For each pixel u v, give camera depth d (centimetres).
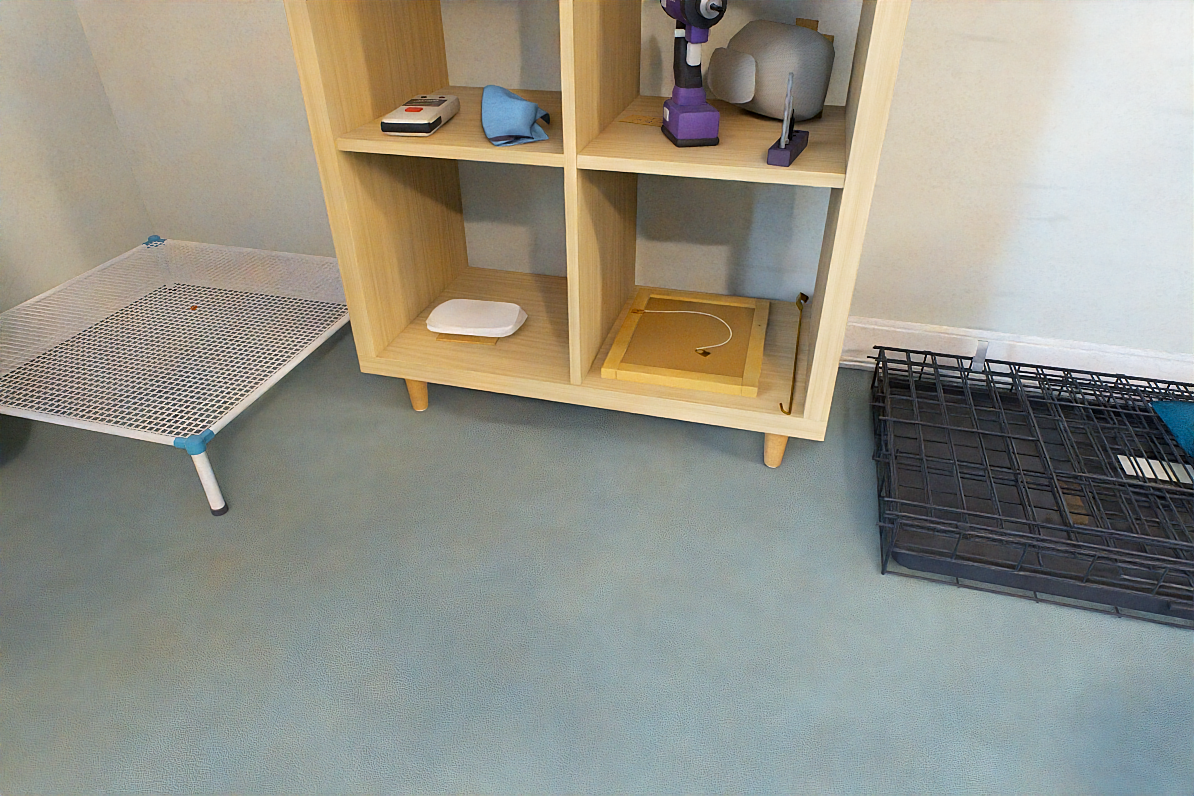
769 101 105.0
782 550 104.2
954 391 132.4
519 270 155.6
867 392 137.4
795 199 132.8
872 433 126.9
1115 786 76.2
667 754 79.4
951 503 109.6
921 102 119.4
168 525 109.2
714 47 123.2
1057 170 119.4
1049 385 118.2
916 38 114.9
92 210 160.4
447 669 88.4
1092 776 77.1
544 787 76.5
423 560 103.1
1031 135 117.7
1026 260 127.9
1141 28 107.0
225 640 92.1
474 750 79.9
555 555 103.7
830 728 81.7
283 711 83.9
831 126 107.4
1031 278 129.2
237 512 111.5
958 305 135.1
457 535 107.1
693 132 97.6
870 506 111.6
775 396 112.3
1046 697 84.7
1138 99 111.5
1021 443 121.5
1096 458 110.0
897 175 126.1
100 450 124.4
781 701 84.5
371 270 117.9
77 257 158.6
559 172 141.8
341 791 76.3
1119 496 101.6
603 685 86.4
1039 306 131.4
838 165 91.6
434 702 84.7
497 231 152.1
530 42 130.6
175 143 161.6
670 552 104.0
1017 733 81.1
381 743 80.6
